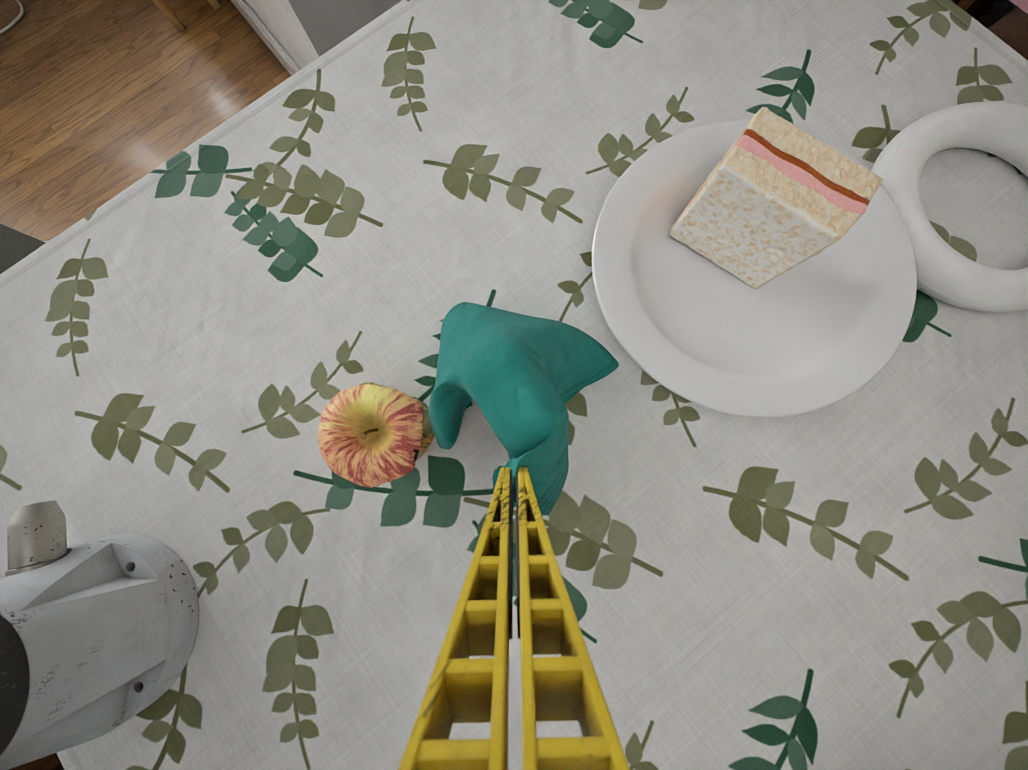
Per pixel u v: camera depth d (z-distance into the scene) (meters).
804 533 0.268
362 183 0.325
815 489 0.272
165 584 0.259
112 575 0.253
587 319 0.298
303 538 0.280
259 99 0.342
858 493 0.270
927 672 0.251
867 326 0.260
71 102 1.379
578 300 0.301
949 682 0.250
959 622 0.255
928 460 0.272
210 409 0.298
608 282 0.270
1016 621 0.254
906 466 0.272
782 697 0.252
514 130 0.327
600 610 0.265
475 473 0.283
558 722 0.255
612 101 0.328
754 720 0.251
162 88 1.373
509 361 0.168
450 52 0.343
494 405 0.166
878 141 0.313
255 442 0.293
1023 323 0.285
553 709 0.091
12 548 0.233
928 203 0.303
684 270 0.294
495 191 0.319
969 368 0.281
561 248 0.309
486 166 0.323
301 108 0.339
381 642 0.267
